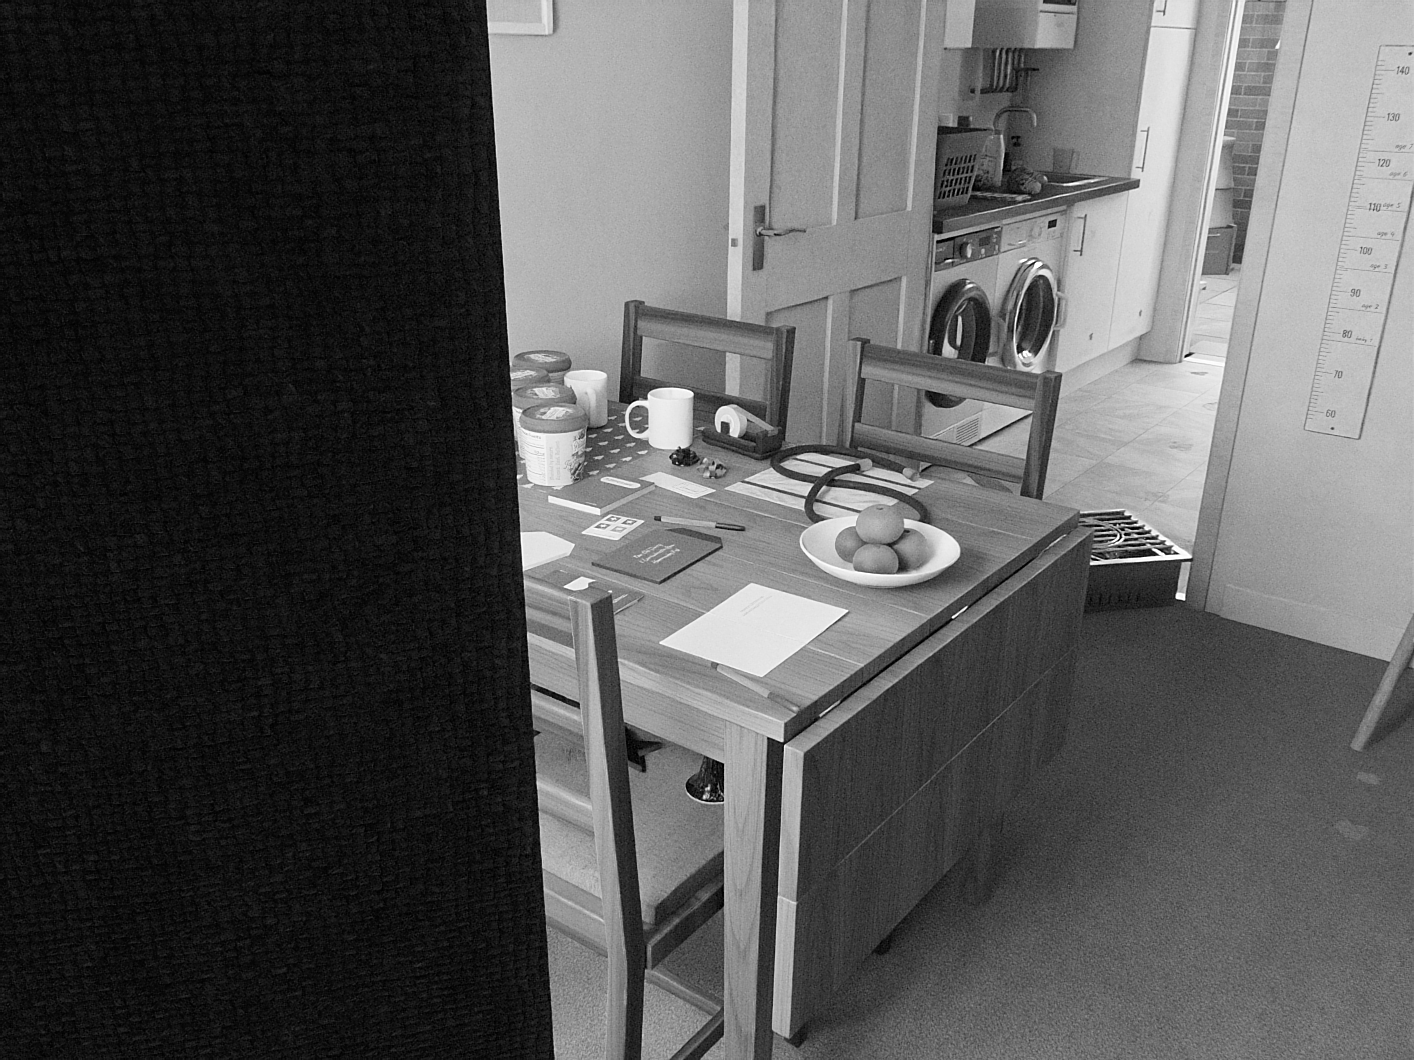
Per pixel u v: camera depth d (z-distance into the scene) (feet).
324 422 0.243
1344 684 9.941
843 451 7.266
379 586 0.257
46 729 0.251
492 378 0.249
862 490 6.699
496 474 0.256
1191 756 8.898
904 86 10.897
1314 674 10.091
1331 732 9.240
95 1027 0.277
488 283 0.243
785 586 5.538
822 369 10.905
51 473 0.234
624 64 8.736
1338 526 10.297
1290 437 10.325
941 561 5.634
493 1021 0.301
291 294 0.234
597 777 4.371
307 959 0.283
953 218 13.172
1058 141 17.954
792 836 4.570
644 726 5.127
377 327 0.240
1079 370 18.153
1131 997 6.638
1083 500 13.848
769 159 9.464
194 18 0.215
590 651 4.119
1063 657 6.578
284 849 0.272
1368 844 7.947
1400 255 9.467
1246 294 10.172
